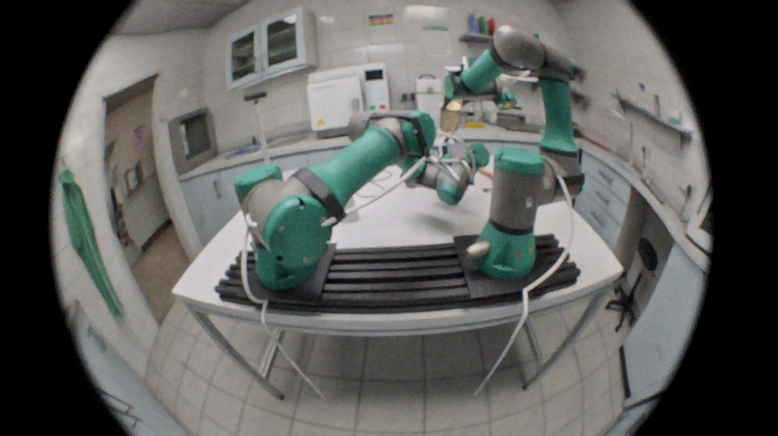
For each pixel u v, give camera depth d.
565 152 0.307
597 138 1.404
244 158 1.455
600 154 0.972
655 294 0.265
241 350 1.097
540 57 0.236
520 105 1.669
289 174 1.232
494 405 0.726
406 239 0.601
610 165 0.873
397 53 1.577
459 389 0.861
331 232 0.300
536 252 0.421
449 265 0.444
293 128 1.924
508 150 0.340
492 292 0.356
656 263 0.390
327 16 1.398
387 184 0.938
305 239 0.276
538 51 0.228
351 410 0.821
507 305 0.377
